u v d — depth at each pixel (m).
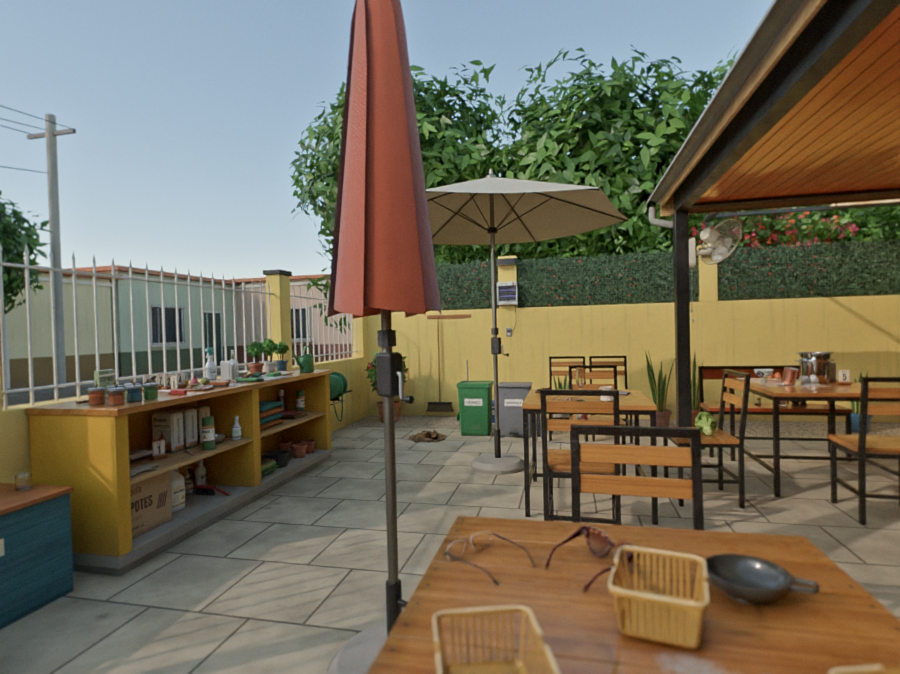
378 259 1.605
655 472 3.062
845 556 2.598
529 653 0.700
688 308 4.543
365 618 2.146
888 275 5.912
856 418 5.426
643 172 7.254
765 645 0.765
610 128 7.487
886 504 3.311
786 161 3.411
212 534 3.094
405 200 1.637
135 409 2.650
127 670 1.850
